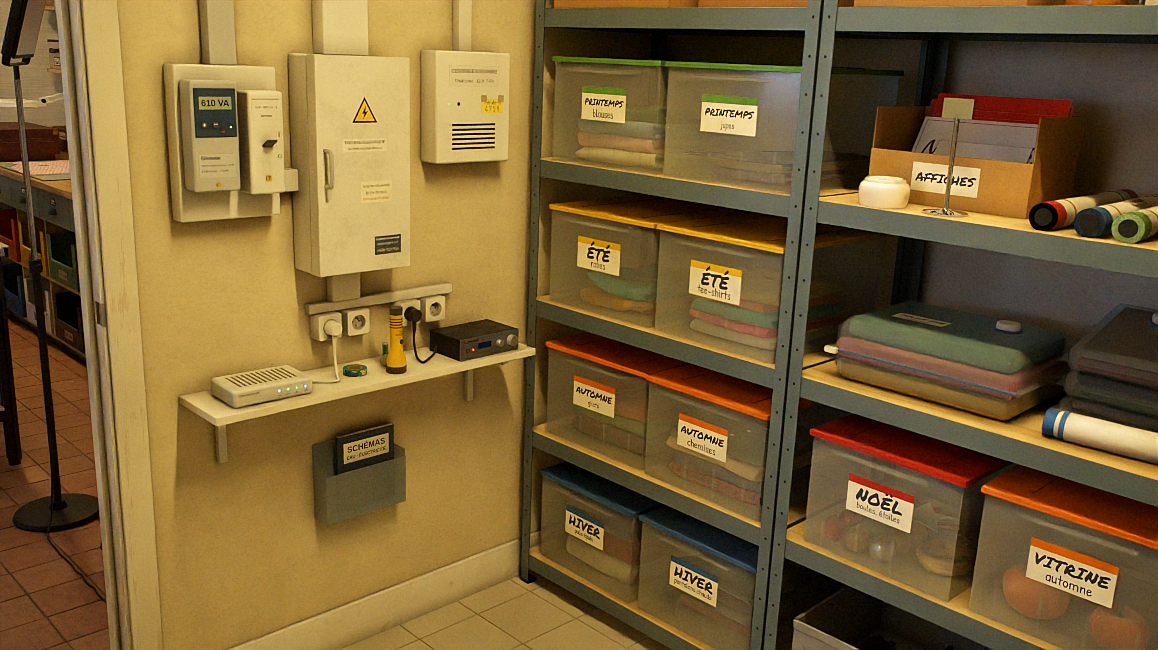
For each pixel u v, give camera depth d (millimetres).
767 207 2320
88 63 2044
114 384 2211
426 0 2568
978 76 2478
